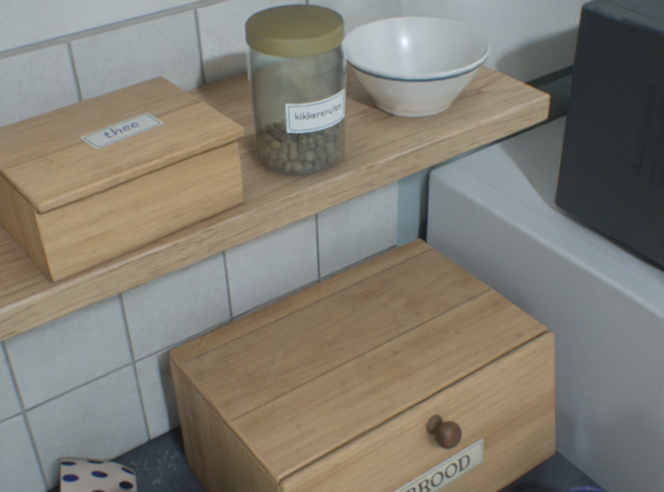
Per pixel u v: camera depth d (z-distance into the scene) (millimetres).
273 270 1126
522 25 1202
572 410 1104
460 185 1144
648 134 923
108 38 856
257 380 949
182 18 892
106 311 1003
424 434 925
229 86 935
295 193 759
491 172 1168
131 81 891
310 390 934
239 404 920
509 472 1034
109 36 856
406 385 936
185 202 708
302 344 993
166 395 1117
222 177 720
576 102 989
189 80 929
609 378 1027
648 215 960
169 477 1089
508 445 1016
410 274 1093
